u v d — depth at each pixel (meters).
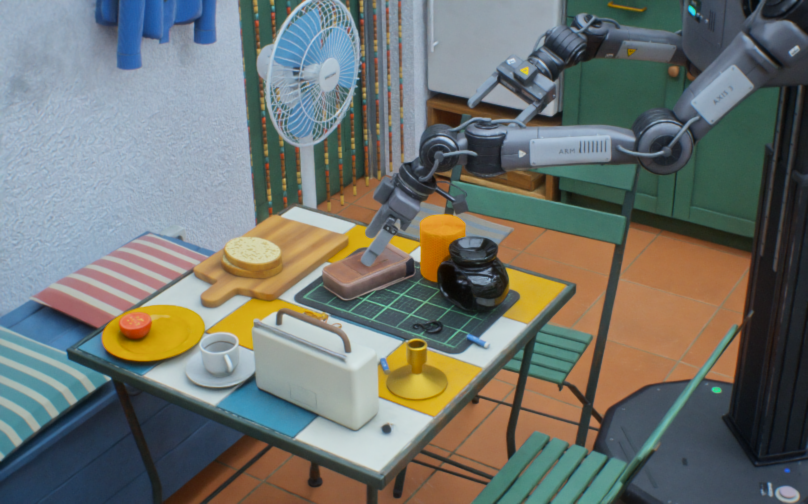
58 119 2.781
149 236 2.901
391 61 4.143
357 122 4.225
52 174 2.807
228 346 2.020
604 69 3.775
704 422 2.624
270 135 3.812
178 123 3.146
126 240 3.083
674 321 3.471
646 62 3.685
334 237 2.389
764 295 2.390
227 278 2.253
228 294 2.213
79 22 2.761
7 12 2.573
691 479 2.456
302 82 2.735
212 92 3.233
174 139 3.147
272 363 1.915
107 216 3.001
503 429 3.041
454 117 4.343
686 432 2.594
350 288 2.187
